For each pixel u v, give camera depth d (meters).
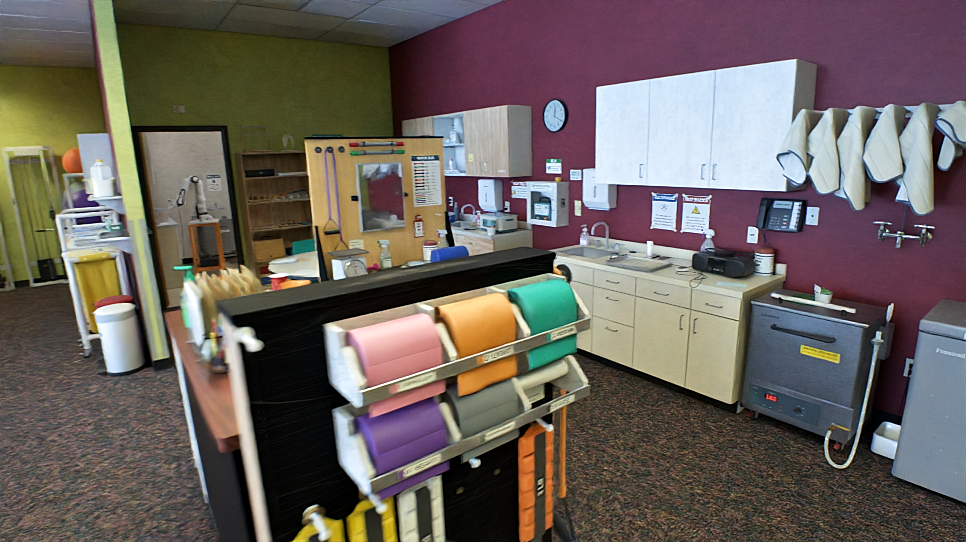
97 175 3.818
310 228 6.674
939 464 2.304
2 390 3.798
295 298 0.745
